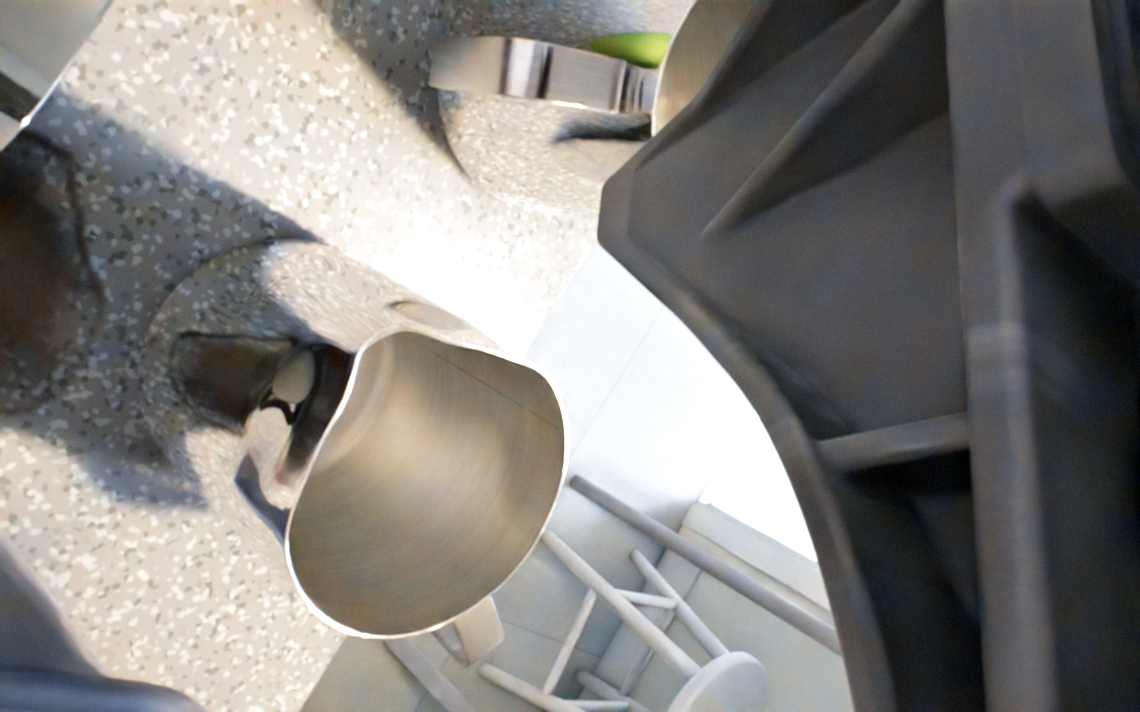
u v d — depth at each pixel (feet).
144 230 0.839
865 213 0.302
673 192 0.410
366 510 0.953
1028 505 0.168
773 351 0.318
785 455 0.246
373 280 0.800
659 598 5.880
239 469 0.688
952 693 0.198
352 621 0.735
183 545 0.966
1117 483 0.193
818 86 0.344
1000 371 0.180
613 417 5.921
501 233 1.119
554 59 0.702
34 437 0.832
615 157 0.803
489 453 0.905
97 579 0.915
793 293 0.320
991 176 0.196
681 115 0.414
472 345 0.698
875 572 0.208
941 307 0.264
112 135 0.796
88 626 0.924
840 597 0.204
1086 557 0.175
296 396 0.670
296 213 0.933
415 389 1.023
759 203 0.342
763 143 0.363
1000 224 0.191
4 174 0.750
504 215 1.113
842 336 0.294
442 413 0.978
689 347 6.224
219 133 0.856
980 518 0.173
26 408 0.818
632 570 6.617
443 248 1.068
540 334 5.246
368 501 0.967
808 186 0.328
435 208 1.043
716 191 0.381
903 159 0.295
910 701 0.185
